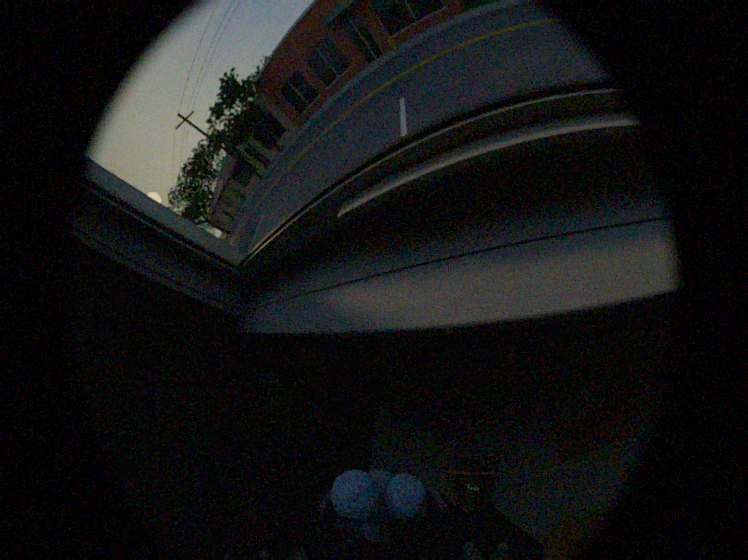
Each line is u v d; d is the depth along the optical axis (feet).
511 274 0.356
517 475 0.729
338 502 0.299
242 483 4.150
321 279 0.783
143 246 0.709
